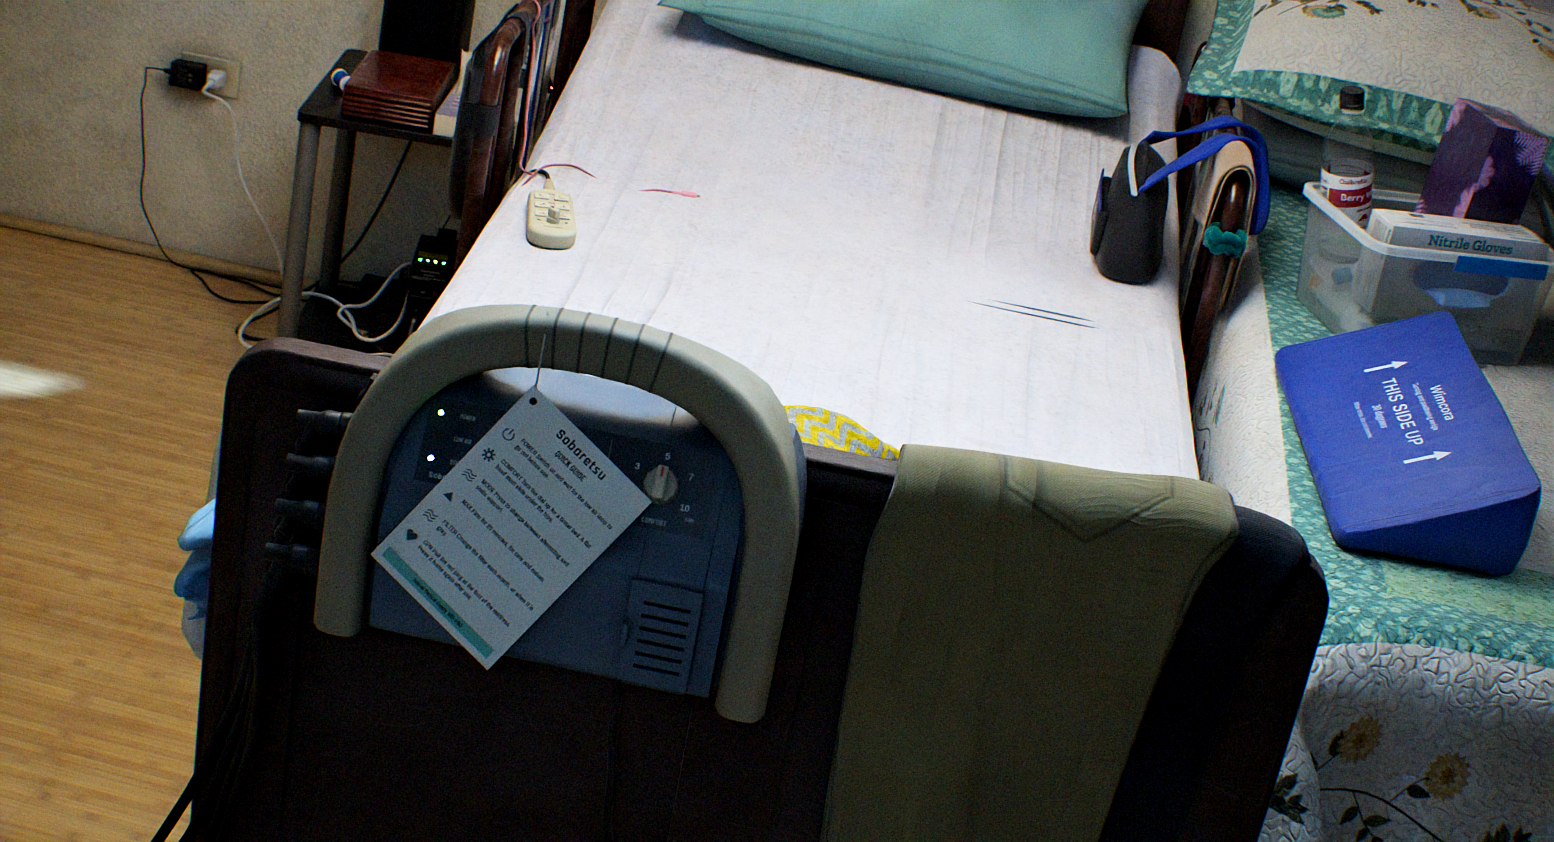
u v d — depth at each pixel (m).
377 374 1.982
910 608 2.022
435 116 3.917
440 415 1.928
